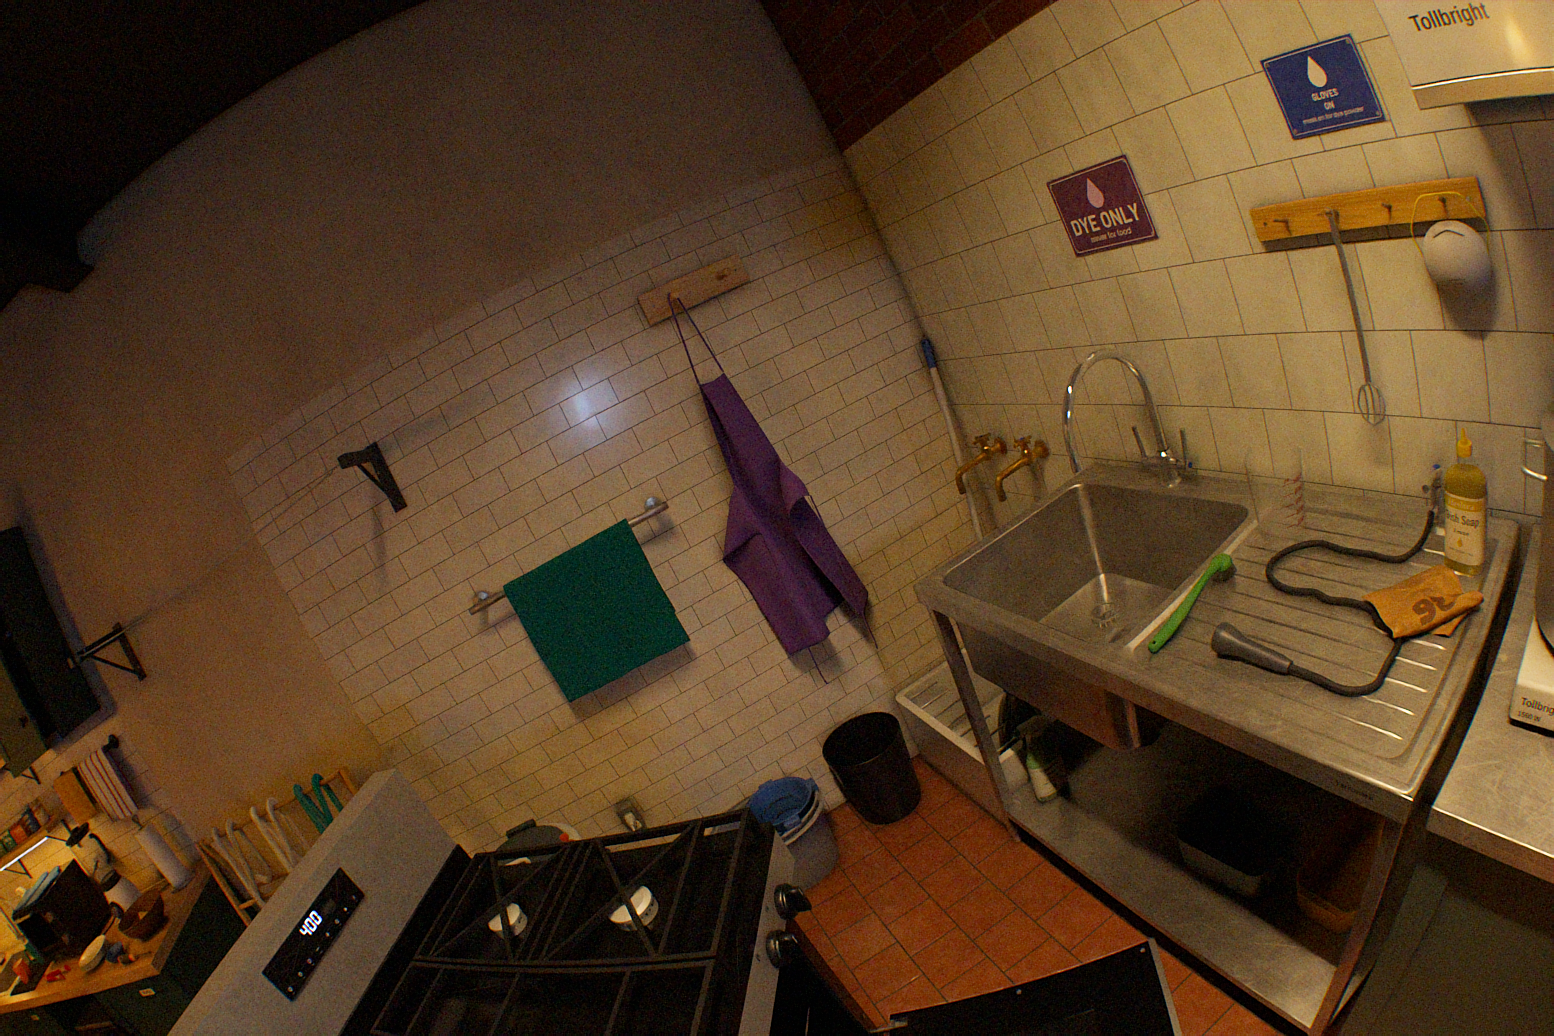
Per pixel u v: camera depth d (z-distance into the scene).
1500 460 0.587
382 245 1.624
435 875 1.021
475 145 1.666
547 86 1.703
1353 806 0.942
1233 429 1.191
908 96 1.573
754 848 0.930
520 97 1.684
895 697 2.257
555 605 1.809
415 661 1.784
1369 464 0.883
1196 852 1.126
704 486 1.996
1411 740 0.490
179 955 1.104
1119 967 0.970
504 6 1.612
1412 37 0.257
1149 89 0.952
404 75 1.556
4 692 0.980
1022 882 1.589
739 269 1.930
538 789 1.935
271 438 1.581
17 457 1.208
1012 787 1.751
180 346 1.439
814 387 2.065
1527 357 0.478
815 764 2.217
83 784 1.319
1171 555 1.406
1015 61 1.197
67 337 1.257
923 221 1.837
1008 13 1.122
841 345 2.077
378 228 1.612
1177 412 1.328
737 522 1.947
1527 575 0.490
